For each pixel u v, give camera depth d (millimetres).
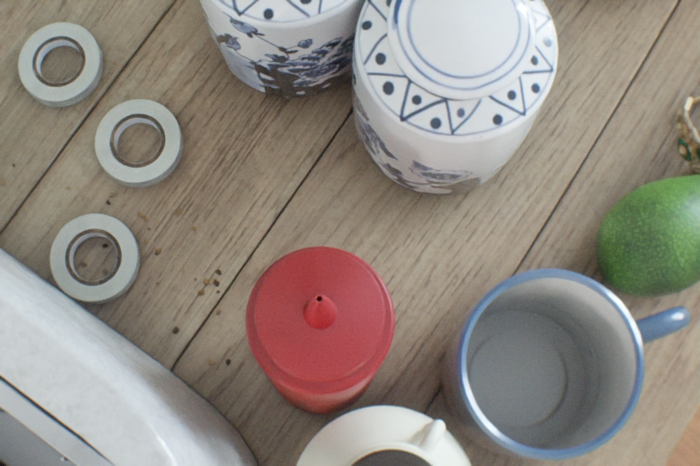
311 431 533
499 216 559
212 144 578
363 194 566
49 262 565
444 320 545
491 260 552
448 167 492
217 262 560
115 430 352
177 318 553
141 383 375
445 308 547
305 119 579
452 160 481
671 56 578
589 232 554
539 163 565
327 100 582
